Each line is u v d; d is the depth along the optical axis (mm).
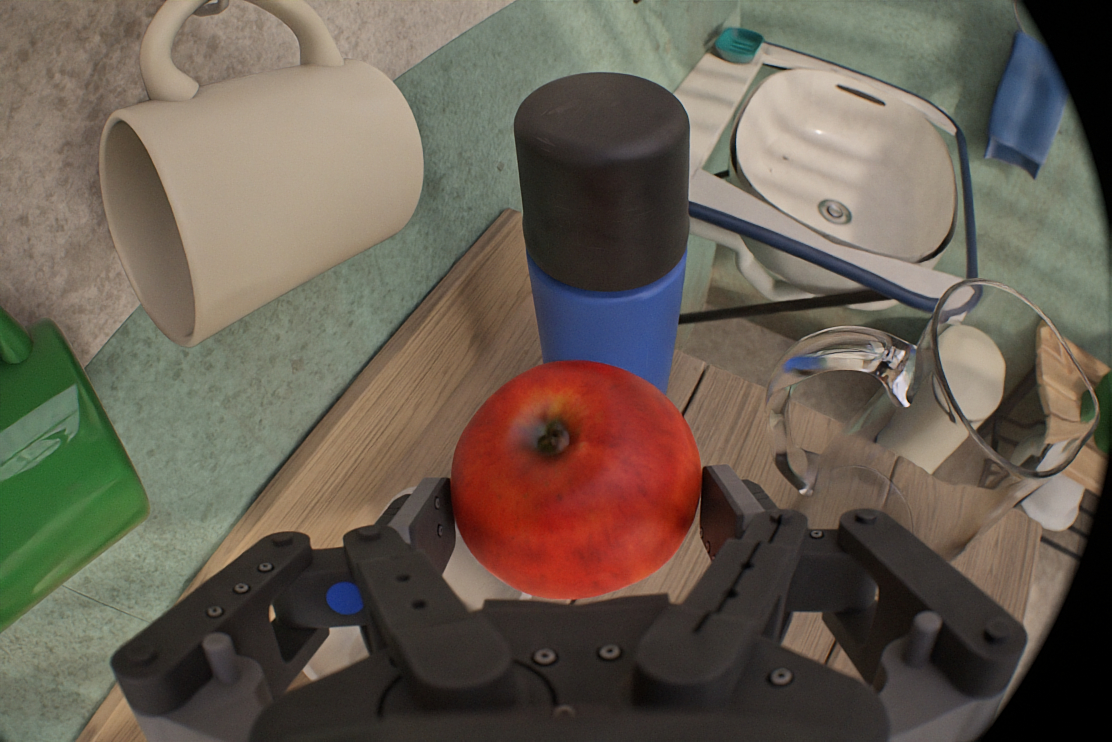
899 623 65
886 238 615
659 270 224
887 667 56
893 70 719
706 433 392
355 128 166
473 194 401
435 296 393
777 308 597
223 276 140
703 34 704
